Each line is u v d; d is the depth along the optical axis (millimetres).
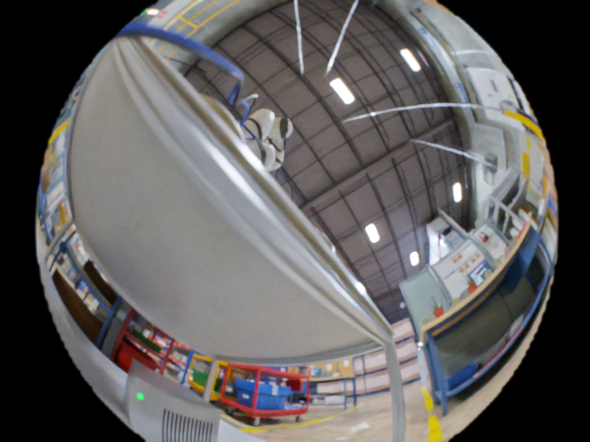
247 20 3007
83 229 296
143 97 79
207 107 136
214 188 143
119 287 519
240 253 235
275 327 377
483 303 695
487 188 4820
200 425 88
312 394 2737
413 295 1587
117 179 168
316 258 212
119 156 144
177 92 107
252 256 237
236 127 173
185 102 116
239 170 156
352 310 243
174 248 245
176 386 198
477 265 974
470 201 7392
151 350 579
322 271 199
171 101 95
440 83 3927
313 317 332
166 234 228
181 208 199
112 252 311
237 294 299
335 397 2097
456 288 1159
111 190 180
